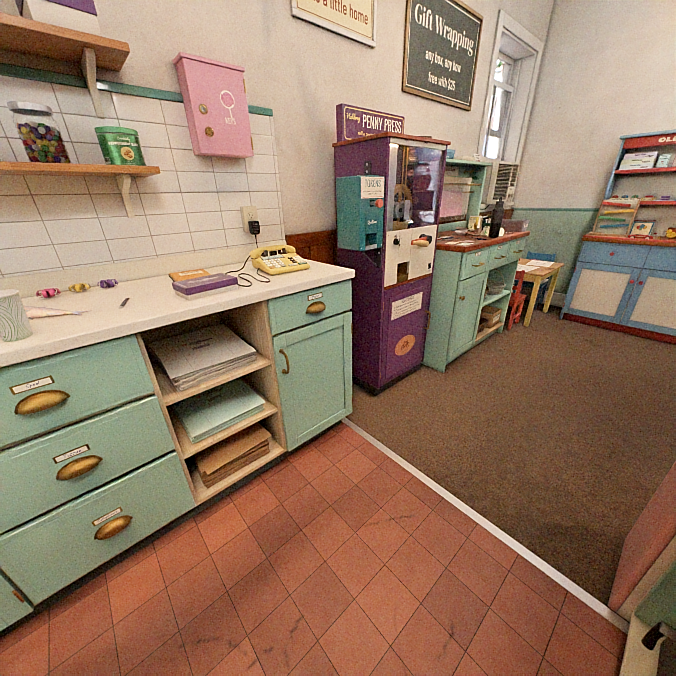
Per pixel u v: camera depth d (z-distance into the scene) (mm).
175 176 1224
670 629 668
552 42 2771
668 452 1484
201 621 936
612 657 842
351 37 1527
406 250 1660
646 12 2334
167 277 1258
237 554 1109
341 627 915
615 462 1438
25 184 966
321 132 1596
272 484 1376
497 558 1075
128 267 1207
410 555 1091
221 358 1102
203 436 1143
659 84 2392
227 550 1123
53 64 932
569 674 814
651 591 787
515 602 959
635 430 1624
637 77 2464
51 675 837
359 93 1673
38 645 895
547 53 2818
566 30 2681
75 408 796
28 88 910
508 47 2603
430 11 1810
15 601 846
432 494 1310
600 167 2785
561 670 821
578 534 1143
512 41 2500
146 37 1049
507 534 1150
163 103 1128
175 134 1181
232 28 1202
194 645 886
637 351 2403
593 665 828
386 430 1671
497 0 2185
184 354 1140
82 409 807
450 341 2069
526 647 864
